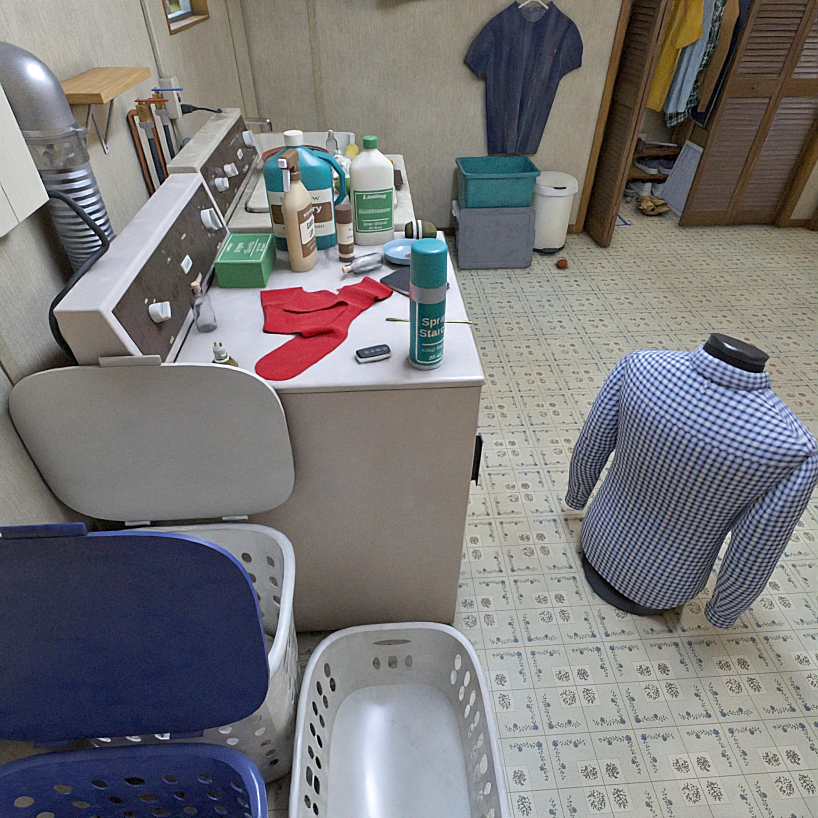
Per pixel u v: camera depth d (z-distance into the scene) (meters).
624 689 1.445
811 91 3.347
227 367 0.915
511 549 1.783
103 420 0.962
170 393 0.937
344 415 1.018
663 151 4.148
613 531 1.546
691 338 2.763
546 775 1.293
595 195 3.630
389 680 1.431
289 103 3.176
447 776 1.288
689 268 3.377
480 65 3.033
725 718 1.390
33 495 1.009
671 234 3.785
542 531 1.839
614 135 3.316
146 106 1.438
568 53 3.085
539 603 1.635
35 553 0.659
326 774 1.265
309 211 1.249
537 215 3.412
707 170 3.634
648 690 1.443
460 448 1.095
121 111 1.431
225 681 0.776
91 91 1.070
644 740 1.351
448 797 1.256
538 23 2.932
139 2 1.573
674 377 1.227
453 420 1.044
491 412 2.315
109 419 0.961
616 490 1.507
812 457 1.110
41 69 0.910
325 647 1.278
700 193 3.734
